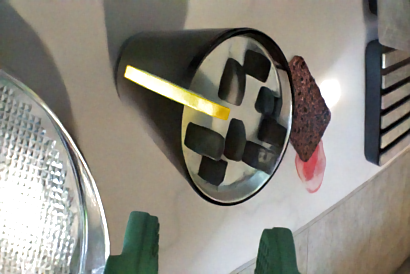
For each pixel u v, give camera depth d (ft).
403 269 9.283
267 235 0.479
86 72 1.100
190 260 1.442
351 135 1.808
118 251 1.275
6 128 0.963
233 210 1.501
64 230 1.112
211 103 0.681
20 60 0.988
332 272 7.384
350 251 7.588
